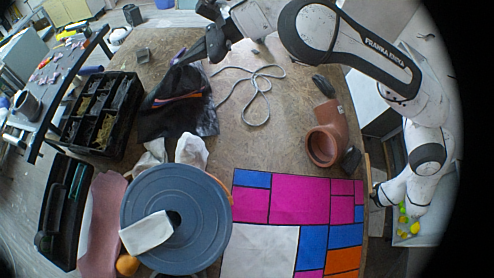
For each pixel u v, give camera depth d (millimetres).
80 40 842
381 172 708
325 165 486
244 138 579
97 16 2459
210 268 416
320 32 161
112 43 1333
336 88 686
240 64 717
